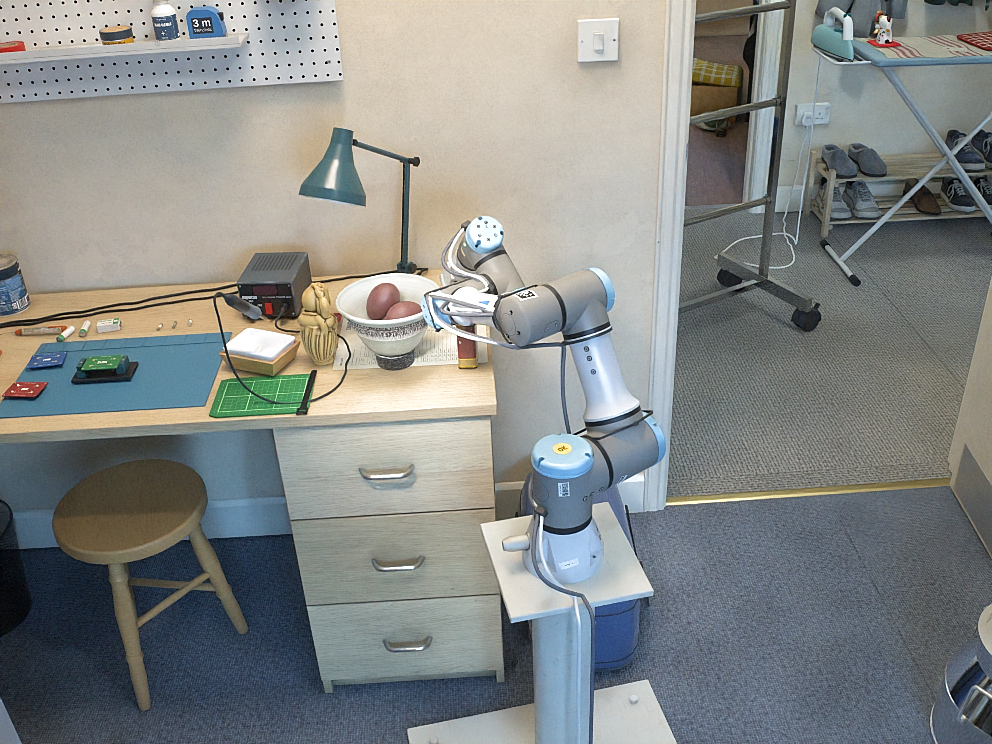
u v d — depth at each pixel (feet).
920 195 13.767
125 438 8.107
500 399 8.089
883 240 13.473
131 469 7.067
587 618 5.125
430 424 5.860
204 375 6.146
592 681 4.870
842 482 8.946
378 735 6.759
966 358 10.714
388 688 7.116
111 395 5.985
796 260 13.024
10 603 7.989
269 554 8.425
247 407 5.804
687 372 10.703
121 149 6.859
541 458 4.662
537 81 6.765
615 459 4.781
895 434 9.550
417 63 6.662
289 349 6.161
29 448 8.112
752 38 16.959
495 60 6.678
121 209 7.087
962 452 8.494
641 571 4.927
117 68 6.501
